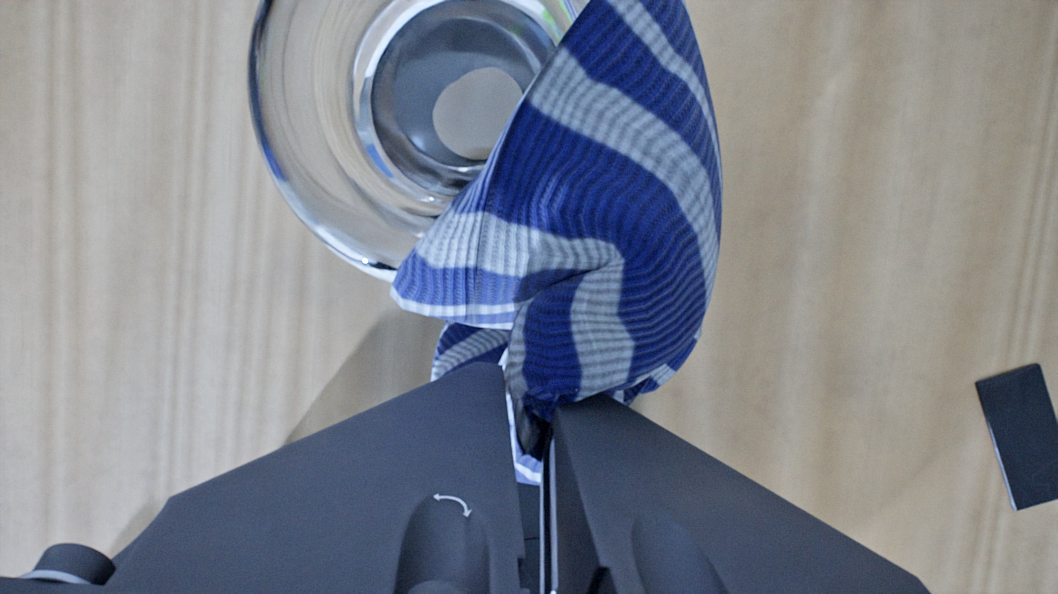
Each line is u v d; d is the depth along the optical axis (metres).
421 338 0.285
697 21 0.264
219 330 0.291
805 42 0.262
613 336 0.101
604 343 0.102
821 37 0.262
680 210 0.096
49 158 0.289
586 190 0.094
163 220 0.288
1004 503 0.275
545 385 0.103
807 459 0.279
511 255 0.100
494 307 0.110
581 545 0.076
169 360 0.294
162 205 0.287
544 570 0.095
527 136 0.095
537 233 0.098
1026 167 0.261
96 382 0.297
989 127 0.261
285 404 0.292
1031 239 0.264
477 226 0.098
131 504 0.302
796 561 0.072
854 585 0.070
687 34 0.104
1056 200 0.262
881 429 0.275
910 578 0.072
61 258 0.293
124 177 0.287
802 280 0.271
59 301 0.295
